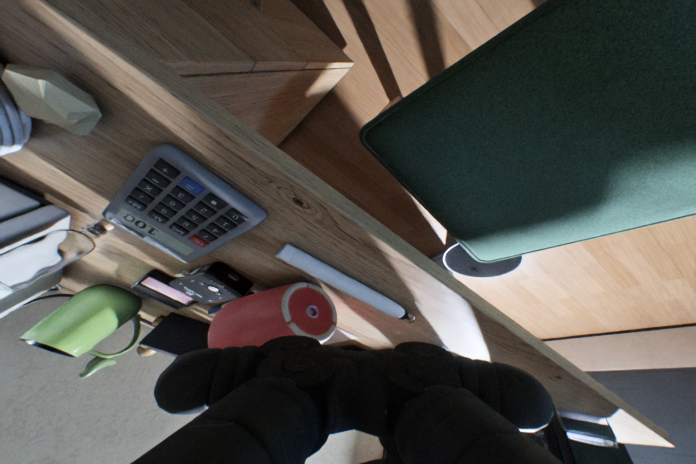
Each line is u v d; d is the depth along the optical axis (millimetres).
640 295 1148
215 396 57
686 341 1171
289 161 199
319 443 52
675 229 892
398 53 693
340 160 964
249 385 51
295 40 466
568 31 276
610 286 1145
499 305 1413
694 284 1044
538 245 495
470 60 318
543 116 342
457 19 621
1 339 452
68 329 354
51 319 357
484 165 403
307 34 548
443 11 616
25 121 192
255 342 236
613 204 400
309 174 206
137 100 171
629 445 1054
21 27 152
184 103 166
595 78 299
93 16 156
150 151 186
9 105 177
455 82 333
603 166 371
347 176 1009
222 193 202
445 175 424
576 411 416
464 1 597
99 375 500
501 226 479
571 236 462
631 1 251
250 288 320
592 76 298
